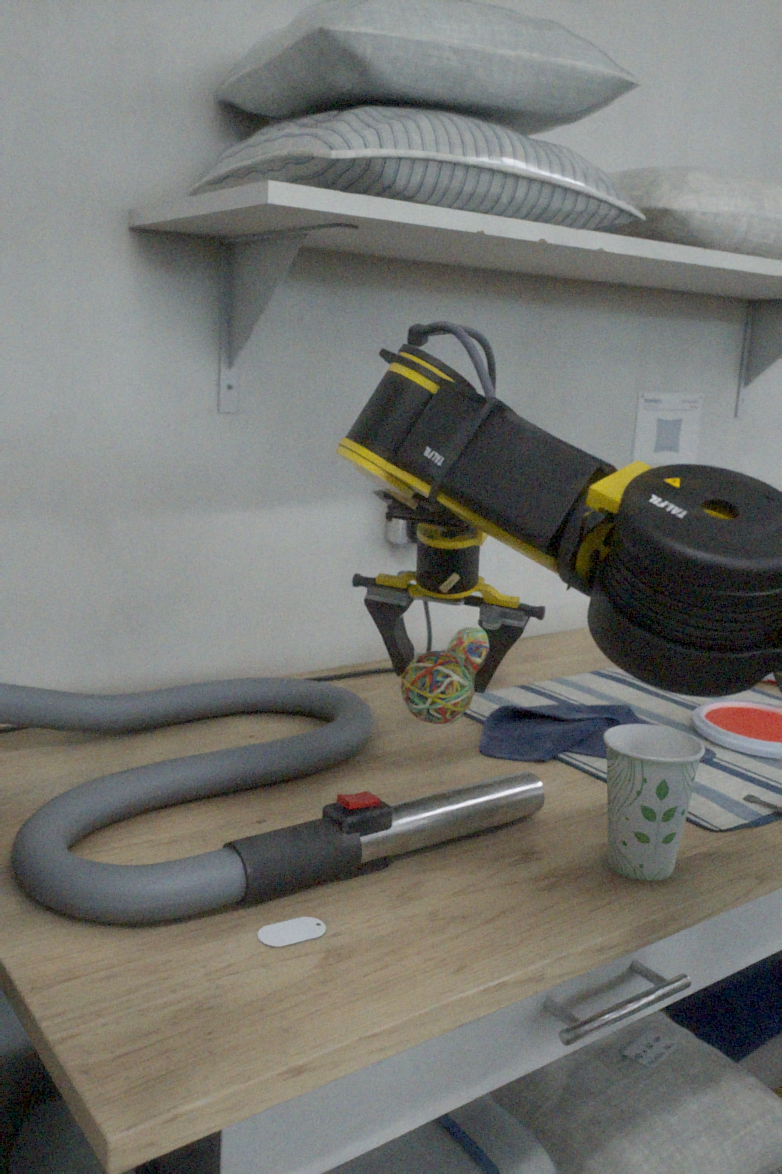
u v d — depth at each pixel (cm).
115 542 116.2
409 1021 65.6
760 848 91.2
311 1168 70.4
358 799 82.6
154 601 120.5
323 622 135.0
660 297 159.6
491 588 92.8
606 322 153.9
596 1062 132.4
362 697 125.8
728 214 118.5
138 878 72.9
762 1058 169.5
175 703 111.9
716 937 94.3
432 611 145.5
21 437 107.9
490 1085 79.8
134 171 109.2
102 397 112.0
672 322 162.3
